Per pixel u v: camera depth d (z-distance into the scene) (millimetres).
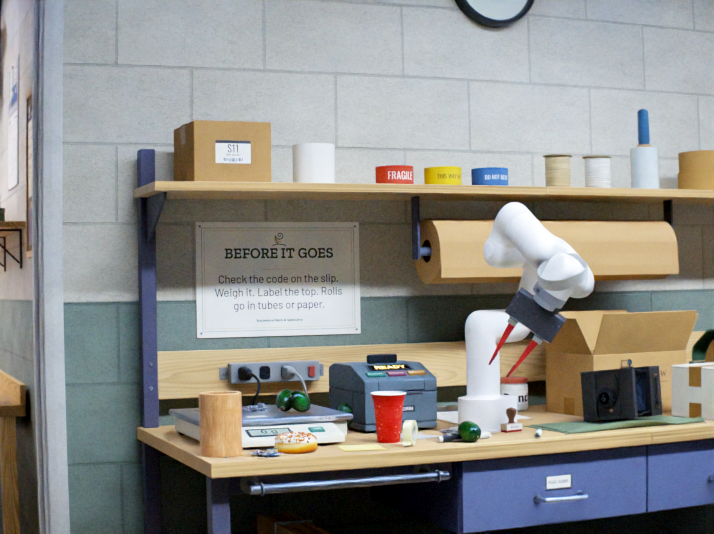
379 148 3550
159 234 3322
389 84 3567
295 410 3026
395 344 3497
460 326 3623
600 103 3813
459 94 3644
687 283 3909
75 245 3242
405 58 3587
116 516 3257
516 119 3707
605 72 3823
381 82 3558
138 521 3277
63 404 3204
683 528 3883
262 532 3247
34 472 4322
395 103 3571
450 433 2934
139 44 3315
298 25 3475
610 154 3820
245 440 2756
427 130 3604
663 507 2976
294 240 3450
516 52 3715
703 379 3138
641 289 3846
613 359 3295
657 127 3885
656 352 3353
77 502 3221
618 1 3850
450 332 3611
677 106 3916
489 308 3658
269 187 3131
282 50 3457
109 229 3275
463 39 3654
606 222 3560
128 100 3301
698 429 2994
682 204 3910
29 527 4531
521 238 2883
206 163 3104
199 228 3357
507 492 2826
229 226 3386
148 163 3247
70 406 3224
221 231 3378
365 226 3528
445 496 2865
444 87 3627
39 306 3230
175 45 3350
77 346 3236
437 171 3363
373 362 3172
